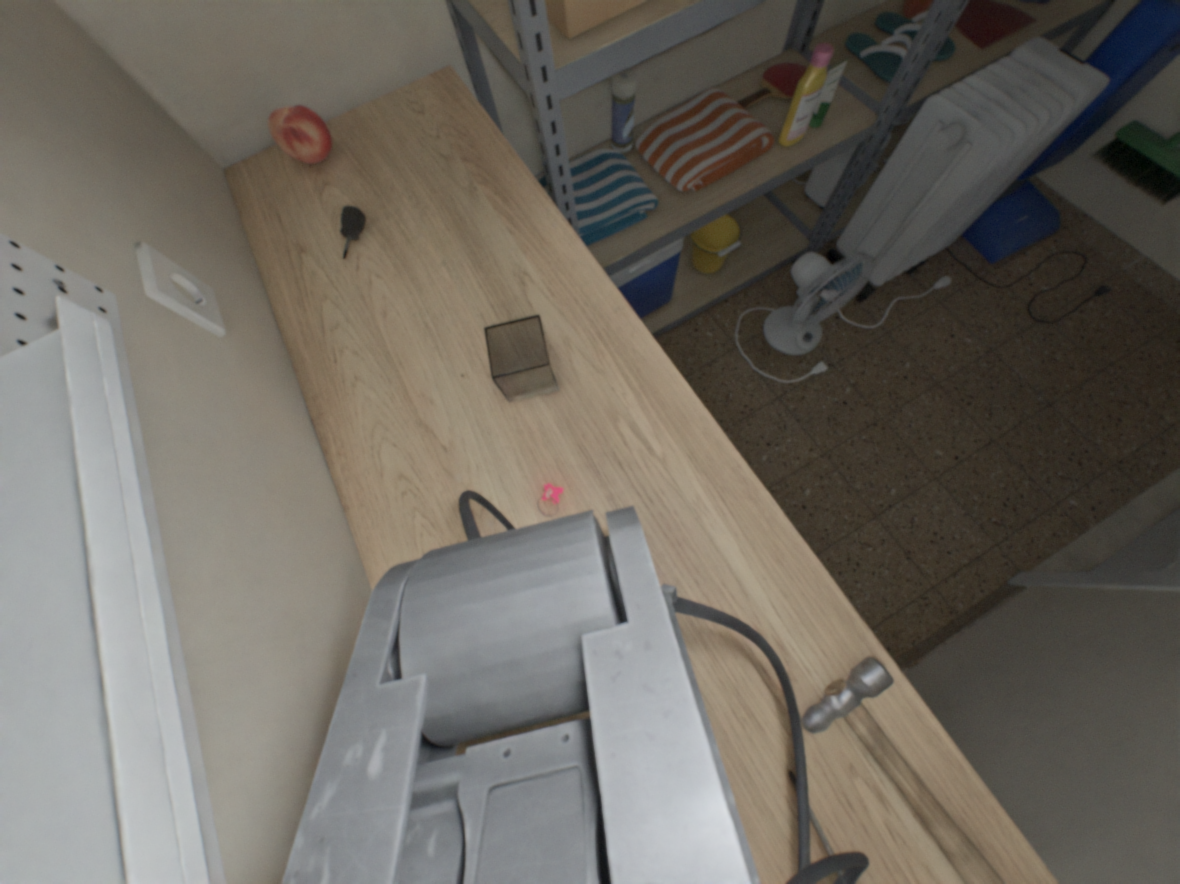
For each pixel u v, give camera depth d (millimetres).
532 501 530
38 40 487
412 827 103
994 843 389
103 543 164
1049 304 1495
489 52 871
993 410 1388
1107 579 980
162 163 599
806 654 451
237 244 682
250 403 492
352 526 539
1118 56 1107
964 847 372
